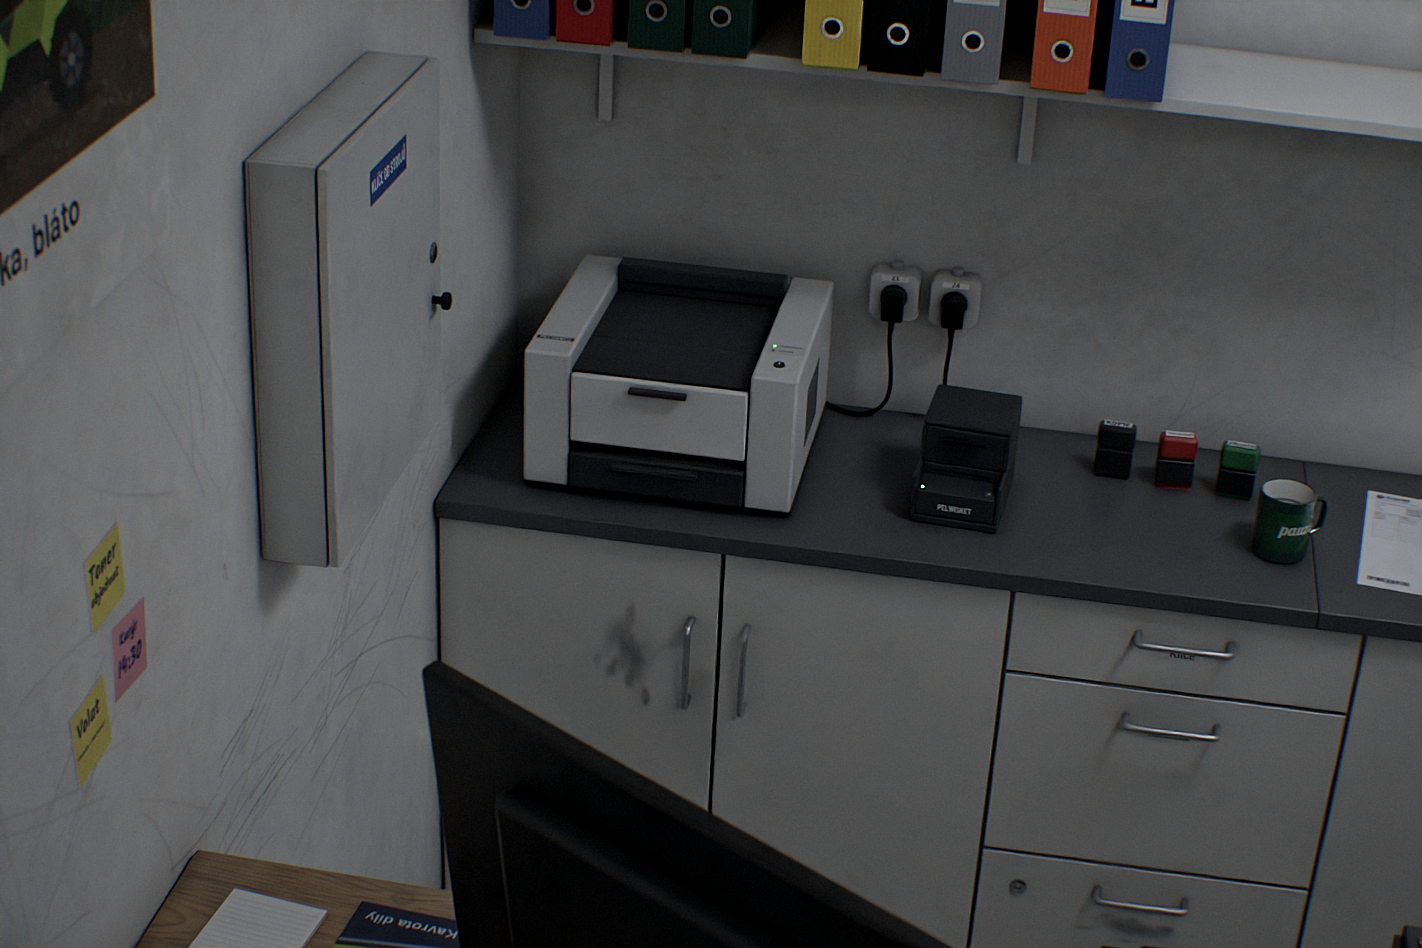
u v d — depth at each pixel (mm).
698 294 3402
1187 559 3162
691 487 3201
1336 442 3441
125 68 1960
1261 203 3297
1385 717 3113
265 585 2550
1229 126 3255
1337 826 3204
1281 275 3340
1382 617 3042
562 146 3453
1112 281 3392
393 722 3155
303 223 2327
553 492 3252
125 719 2182
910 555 3137
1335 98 3020
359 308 2463
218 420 2339
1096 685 3172
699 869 1760
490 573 3265
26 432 1888
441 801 1989
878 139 3360
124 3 1938
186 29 2117
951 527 3214
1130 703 3174
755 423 3144
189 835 2396
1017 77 3017
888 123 3346
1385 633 3045
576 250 3525
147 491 2171
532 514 3198
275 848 2694
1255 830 3231
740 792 3357
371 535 2941
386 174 2496
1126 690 3166
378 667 3048
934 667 3204
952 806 3303
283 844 2723
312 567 2712
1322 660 3091
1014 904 3361
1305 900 3270
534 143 3458
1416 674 3075
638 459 3201
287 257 2348
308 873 2384
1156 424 3482
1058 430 3516
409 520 3113
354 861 3040
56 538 1974
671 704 3310
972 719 3231
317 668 2779
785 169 3406
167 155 2081
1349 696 3109
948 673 3205
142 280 2094
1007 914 3371
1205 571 3134
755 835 3387
